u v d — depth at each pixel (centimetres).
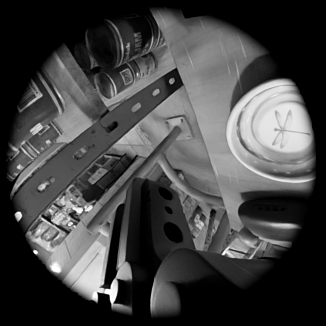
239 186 19.4
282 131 10.0
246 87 10.2
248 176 17.0
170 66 42.6
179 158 162.7
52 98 17.8
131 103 18.5
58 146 104.5
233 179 19.2
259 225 16.5
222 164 18.4
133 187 5.5
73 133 31.6
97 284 137.6
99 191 197.6
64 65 12.6
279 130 10.1
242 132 12.0
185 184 121.4
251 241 23.1
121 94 67.6
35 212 12.0
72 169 14.3
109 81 33.9
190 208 206.5
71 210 388.6
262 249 208.1
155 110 128.4
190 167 162.7
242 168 16.7
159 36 28.0
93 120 18.2
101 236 138.7
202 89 12.7
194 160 148.3
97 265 137.1
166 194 5.5
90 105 15.5
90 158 15.6
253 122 11.1
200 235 277.3
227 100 12.0
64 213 345.7
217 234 85.5
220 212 201.1
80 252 130.6
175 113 116.8
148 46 27.7
